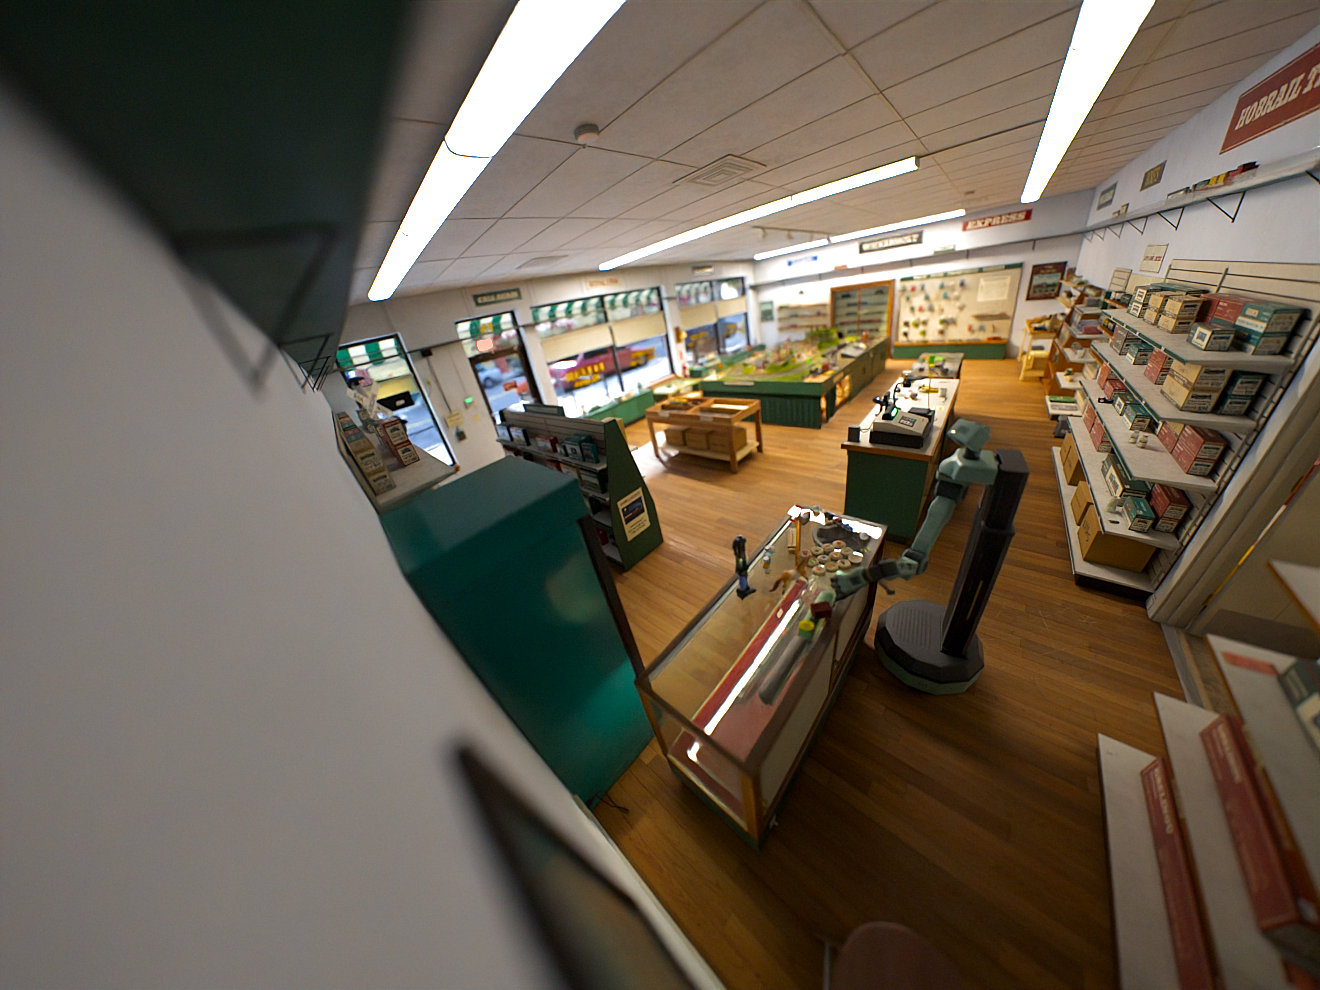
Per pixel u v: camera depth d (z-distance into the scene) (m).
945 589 2.451
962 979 1.004
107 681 0.065
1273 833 0.753
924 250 7.536
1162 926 0.929
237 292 0.511
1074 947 0.999
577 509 1.250
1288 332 1.304
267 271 0.467
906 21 1.179
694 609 2.798
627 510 3.215
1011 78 1.666
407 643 0.407
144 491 0.110
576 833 0.681
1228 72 1.763
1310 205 1.314
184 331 0.243
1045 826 1.276
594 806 1.665
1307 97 1.377
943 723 1.711
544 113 1.420
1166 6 1.185
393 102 0.228
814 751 1.739
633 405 7.538
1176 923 0.904
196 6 0.132
